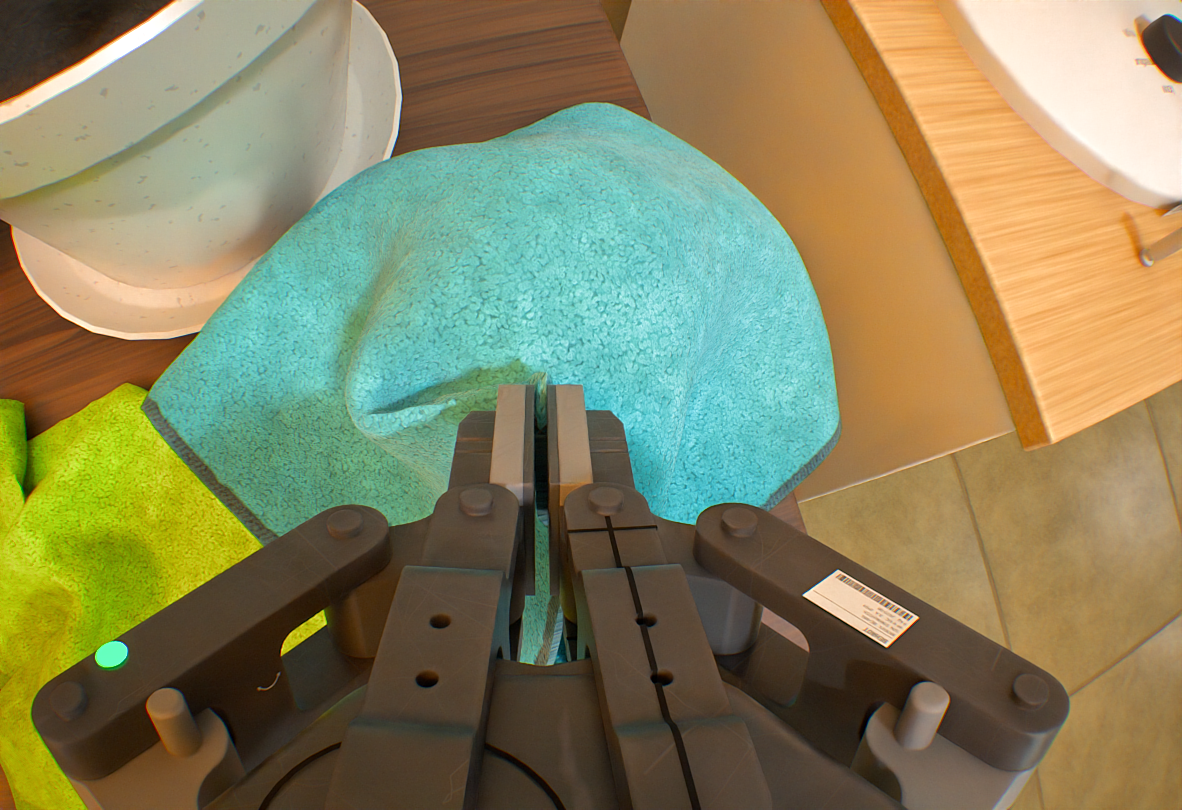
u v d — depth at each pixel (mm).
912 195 275
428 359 174
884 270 309
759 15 331
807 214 355
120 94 113
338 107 222
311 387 222
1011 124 256
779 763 77
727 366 249
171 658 84
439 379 179
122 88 112
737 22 353
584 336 181
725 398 253
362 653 113
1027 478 1088
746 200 234
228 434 207
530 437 136
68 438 217
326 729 79
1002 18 248
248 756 94
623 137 229
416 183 194
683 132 461
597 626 88
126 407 203
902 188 279
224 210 195
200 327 224
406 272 178
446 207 185
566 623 123
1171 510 1122
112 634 197
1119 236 254
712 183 226
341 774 64
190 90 126
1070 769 1002
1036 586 1055
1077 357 239
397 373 171
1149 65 243
